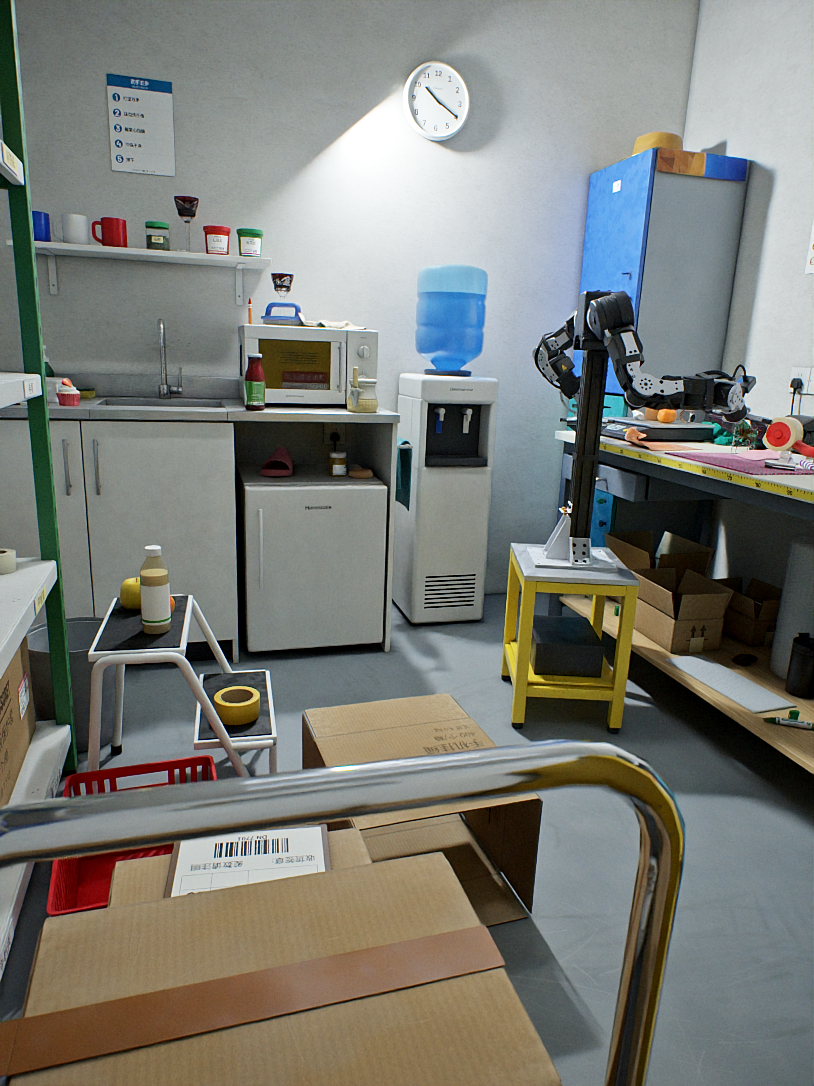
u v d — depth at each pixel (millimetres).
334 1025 590
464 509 2862
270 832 1111
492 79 2823
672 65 3001
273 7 2564
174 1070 549
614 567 2120
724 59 2845
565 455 2699
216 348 2796
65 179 2525
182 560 2379
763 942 1395
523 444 3247
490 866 1568
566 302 3134
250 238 2597
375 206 2824
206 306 2749
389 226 2857
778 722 1889
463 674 2521
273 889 732
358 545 2536
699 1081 1119
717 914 1462
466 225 2937
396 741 1540
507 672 2473
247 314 2796
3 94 1456
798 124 2515
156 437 2261
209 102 2584
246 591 2480
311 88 2661
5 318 2581
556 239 3052
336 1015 599
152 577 1568
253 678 1918
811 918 1461
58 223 2552
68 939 662
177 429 2272
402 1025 593
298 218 2760
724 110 2855
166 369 2700
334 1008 605
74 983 618
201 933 675
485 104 2840
